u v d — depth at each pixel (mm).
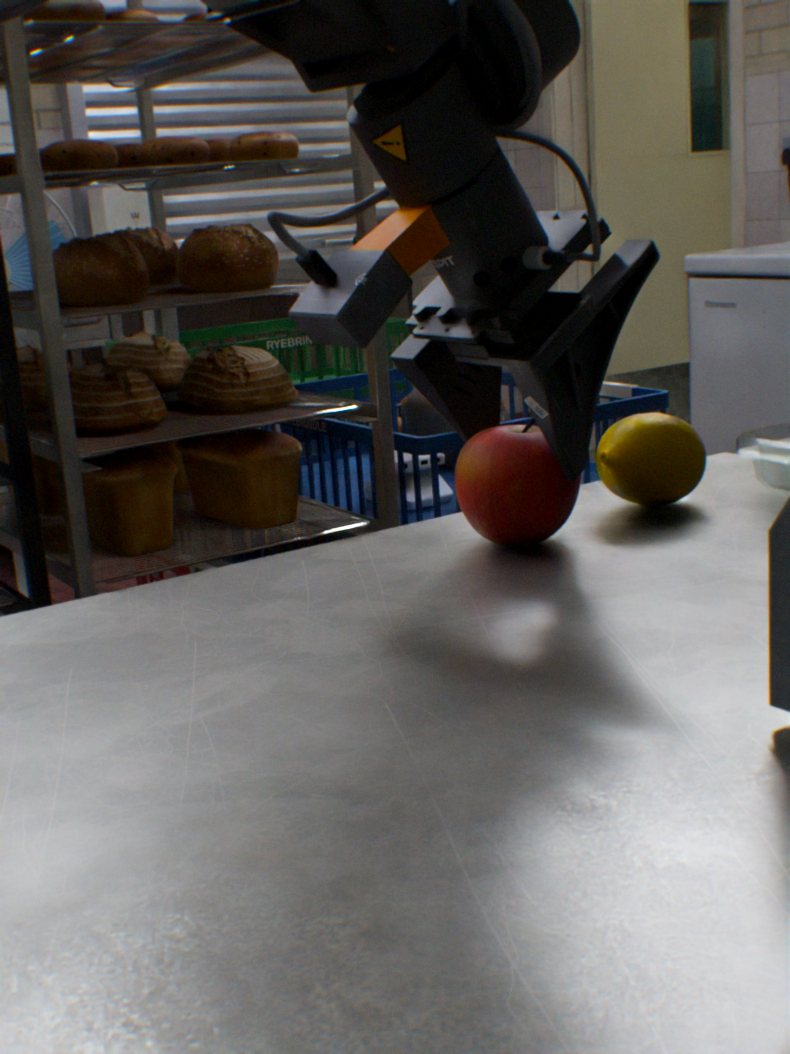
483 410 730
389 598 636
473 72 634
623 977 322
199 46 2072
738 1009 306
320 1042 306
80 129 4319
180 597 663
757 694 488
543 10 635
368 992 323
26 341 3942
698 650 537
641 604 599
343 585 663
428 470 2436
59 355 1741
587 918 349
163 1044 309
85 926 363
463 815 411
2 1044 314
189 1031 313
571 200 5216
